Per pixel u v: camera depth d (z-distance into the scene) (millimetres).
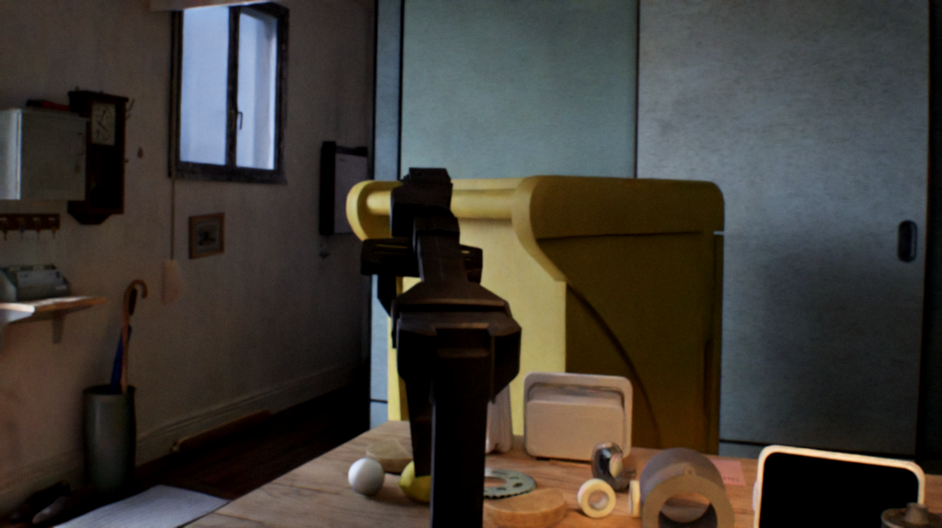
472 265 1005
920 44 2703
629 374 1994
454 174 3321
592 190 1848
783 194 2865
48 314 3259
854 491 1023
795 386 2856
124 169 3525
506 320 655
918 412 2716
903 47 2722
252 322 4653
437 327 637
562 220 1794
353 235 5780
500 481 1420
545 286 1936
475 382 623
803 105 2838
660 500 1086
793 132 2851
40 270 3148
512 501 1240
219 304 4362
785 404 2868
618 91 3092
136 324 3769
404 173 3396
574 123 3151
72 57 3359
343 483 1389
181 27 3988
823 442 2824
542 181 1769
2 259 3060
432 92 3350
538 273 1955
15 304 2941
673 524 1160
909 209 2723
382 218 2385
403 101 3395
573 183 1813
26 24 3127
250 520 1209
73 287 3404
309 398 5221
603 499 1267
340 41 5524
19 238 3134
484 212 1925
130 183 3712
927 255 2704
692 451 1191
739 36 2909
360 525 1203
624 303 1948
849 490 1026
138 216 3767
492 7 3259
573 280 1841
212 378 4316
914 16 2708
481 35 3276
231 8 4363
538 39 3196
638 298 1979
